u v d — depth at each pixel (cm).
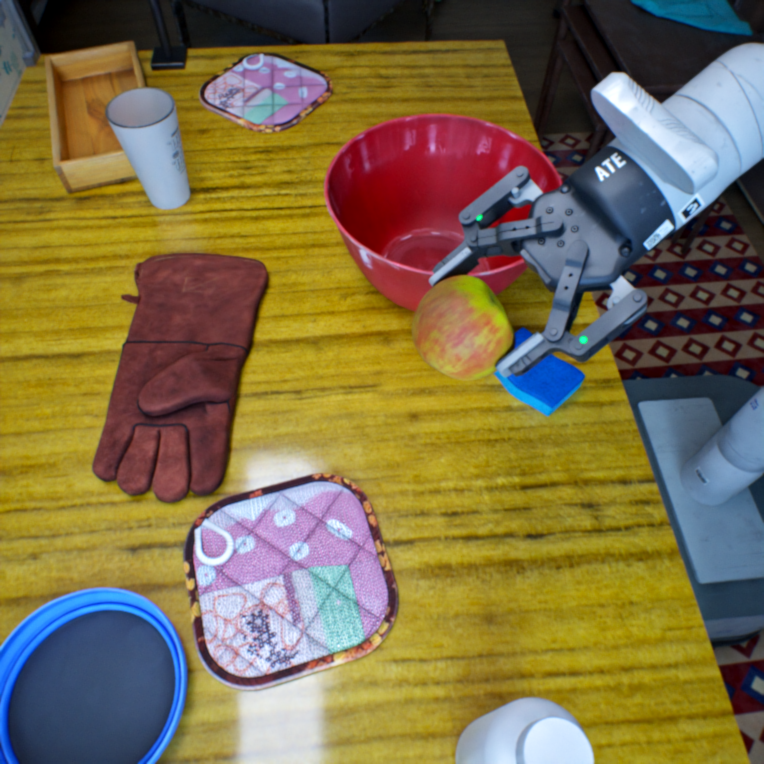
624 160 39.0
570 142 212.9
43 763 53.3
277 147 99.5
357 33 193.0
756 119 37.3
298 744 54.7
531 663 58.6
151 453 67.3
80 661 57.6
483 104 106.7
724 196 200.0
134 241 87.8
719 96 37.6
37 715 55.2
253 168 96.7
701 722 56.1
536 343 41.6
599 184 39.3
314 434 71.5
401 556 64.0
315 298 82.6
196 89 107.9
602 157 40.2
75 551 63.7
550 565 63.7
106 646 58.4
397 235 87.6
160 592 61.7
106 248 87.0
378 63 113.1
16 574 62.4
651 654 59.2
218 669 57.1
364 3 188.1
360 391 74.8
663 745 55.1
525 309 82.1
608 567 63.7
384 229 86.5
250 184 94.6
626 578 63.1
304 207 92.0
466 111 105.5
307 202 92.6
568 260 41.0
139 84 99.6
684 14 151.0
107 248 87.0
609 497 67.9
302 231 89.3
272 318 80.6
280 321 80.4
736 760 54.5
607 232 41.0
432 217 88.4
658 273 180.5
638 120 35.2
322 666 57.4
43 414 72.4
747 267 182.4
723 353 165.2
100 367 76.1
